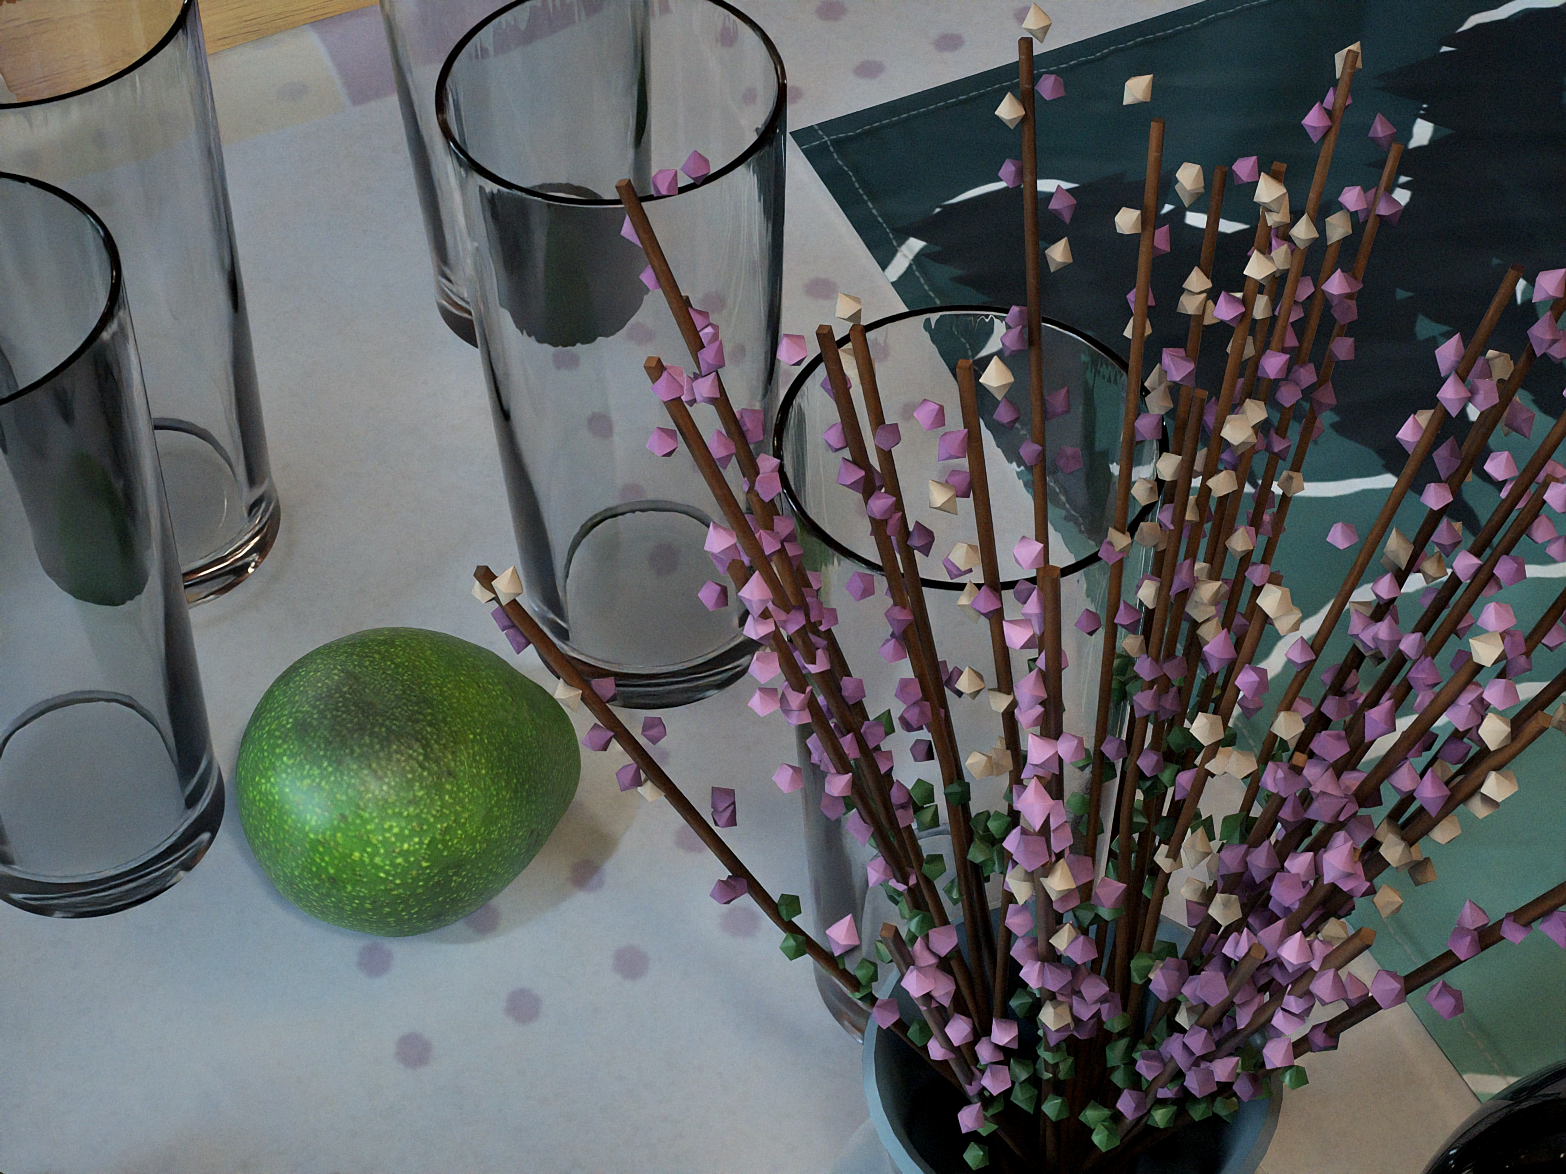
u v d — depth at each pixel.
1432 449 0.766
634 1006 0.662
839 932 0.343
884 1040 0.478
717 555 0.350
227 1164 0.638
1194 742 0.460
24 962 0.673
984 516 0.377
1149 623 0.446
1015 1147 0.455
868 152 0.847
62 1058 0.656
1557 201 0.827
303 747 0.613
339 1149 0.640
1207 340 0.794
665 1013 0.660
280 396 0.789
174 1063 0.655
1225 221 0.825
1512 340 0.792
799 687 0.371
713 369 0.404
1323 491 0.758
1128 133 0.850
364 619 0.738
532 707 0.647
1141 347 0.414
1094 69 0.869
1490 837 0.686
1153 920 0.412
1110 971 0.484
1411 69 0.866
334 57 0.867
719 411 0.410
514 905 0.680
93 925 0.679
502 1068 0.652
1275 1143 0.636
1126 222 0.401
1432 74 0.864
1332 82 0.863
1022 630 0.340
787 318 0.805
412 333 0.804
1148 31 0.880
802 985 0.664
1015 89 0.864
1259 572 0.443
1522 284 0.806
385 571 0.748
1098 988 0.373
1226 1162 0.470
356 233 0.830
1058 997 0.400
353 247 0.827
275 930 0.677
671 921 0.677
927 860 0.432
